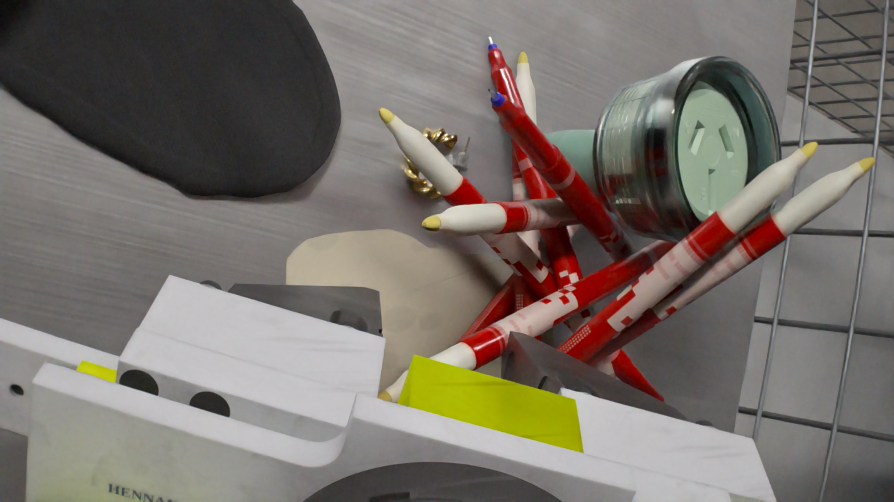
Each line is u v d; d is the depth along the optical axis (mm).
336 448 141
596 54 316
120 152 227
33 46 212
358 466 139
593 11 314
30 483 143
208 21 237
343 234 265
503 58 287
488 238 267
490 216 231
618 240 277
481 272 292
